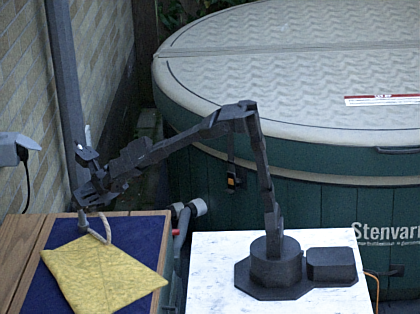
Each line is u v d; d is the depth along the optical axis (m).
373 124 3.020
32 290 1.966
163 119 3.740
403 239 3.128
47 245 2.140
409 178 3.016
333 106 3.177
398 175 2.970
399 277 3.209
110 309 1.879
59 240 2.158
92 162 2.057
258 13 4.277
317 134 2.984
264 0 4.485
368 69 3.498
